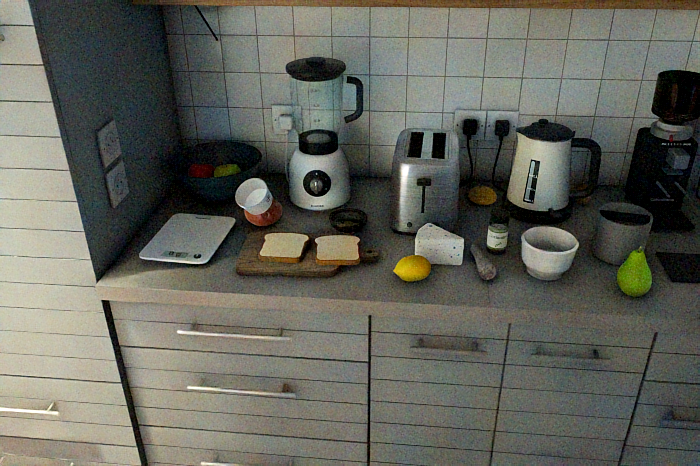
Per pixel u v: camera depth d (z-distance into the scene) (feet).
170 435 5.501
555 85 5.554
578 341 4.545
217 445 5.497
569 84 5.536
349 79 5.215
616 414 4.834
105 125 4.646
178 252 4.903
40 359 5.146
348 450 5.347
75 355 5.081
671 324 4.250
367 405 5.074
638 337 4.472
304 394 5.091
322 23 5.517
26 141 4.185
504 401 4.895
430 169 4.882
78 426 5.488
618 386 4.702
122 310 4.876
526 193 5.295
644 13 5.193
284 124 5.891
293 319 4.734
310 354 4.881
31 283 4.772
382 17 5.437
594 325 4.322
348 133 5.983
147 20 5.341
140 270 4.802
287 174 6.145
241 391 4.989
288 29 5.574
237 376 5.077
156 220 5.478
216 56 5.764
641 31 5.262
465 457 5.235
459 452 5.214
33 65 3.922
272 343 4.870
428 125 5.858
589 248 4.994
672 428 4.841
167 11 5.615
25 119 4.107
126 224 5.123
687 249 4.963
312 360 4.908
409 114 5.827
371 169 6.136
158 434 5.512
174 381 5.181
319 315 4.689
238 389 5.000
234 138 6.137
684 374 4.583
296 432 5.312
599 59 5.407
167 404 5.320
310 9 5.471
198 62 5.809
